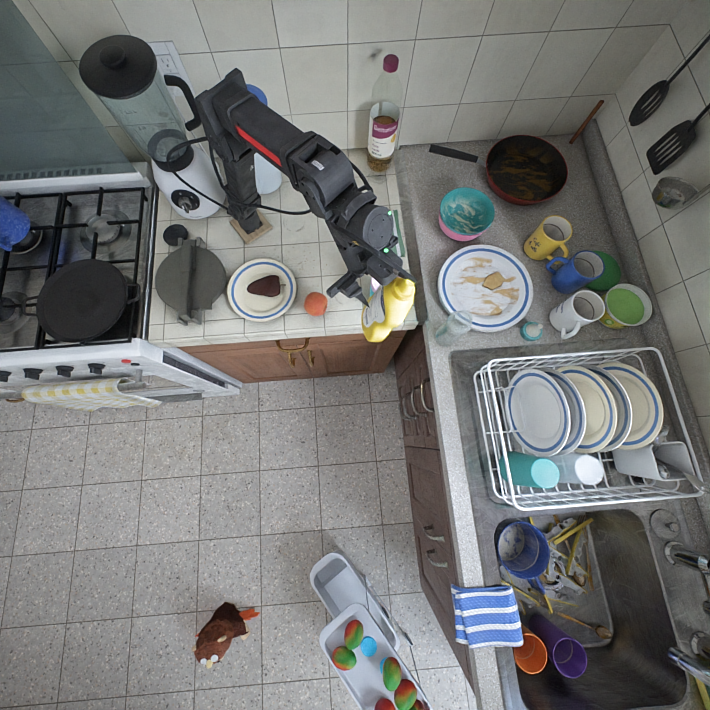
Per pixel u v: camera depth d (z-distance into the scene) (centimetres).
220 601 150.6
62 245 95.2
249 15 69.2
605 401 64.0
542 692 72.9
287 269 90.4
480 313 87.3
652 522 75.4
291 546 156.1
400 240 93.3
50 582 152.8
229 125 51.4
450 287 88.1
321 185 44.8
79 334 83.9
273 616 149.1
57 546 156.5
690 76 73.2
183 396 151.6
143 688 142.6
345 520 158.8
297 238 94.9
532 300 89.9
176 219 96.6
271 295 89.0
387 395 173.7
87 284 87.4
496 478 78.9
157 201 101.2
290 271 90.1
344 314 89.1
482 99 90.9
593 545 90.9
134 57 62.7
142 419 171.1
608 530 85.9
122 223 93.2
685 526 75.5
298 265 92.8
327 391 174.4
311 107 89.3
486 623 70.1
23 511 160.4
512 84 87.5
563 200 97.7
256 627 148.1
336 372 161.1
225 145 56.2
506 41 77.6
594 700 70.0
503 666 69.0
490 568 73.7
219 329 88.1
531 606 85.8
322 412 171.6
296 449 167.1
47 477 164.2
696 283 75.2
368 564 154.1
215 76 80.0
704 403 75.5
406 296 55.6
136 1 65.7
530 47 79.2
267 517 159.3
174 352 104.6
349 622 118.2
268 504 160.7
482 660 69.6
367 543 156.3
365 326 68.5
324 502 160.9
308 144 45.9
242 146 58.5
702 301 74.3
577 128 102.3
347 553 155.3
